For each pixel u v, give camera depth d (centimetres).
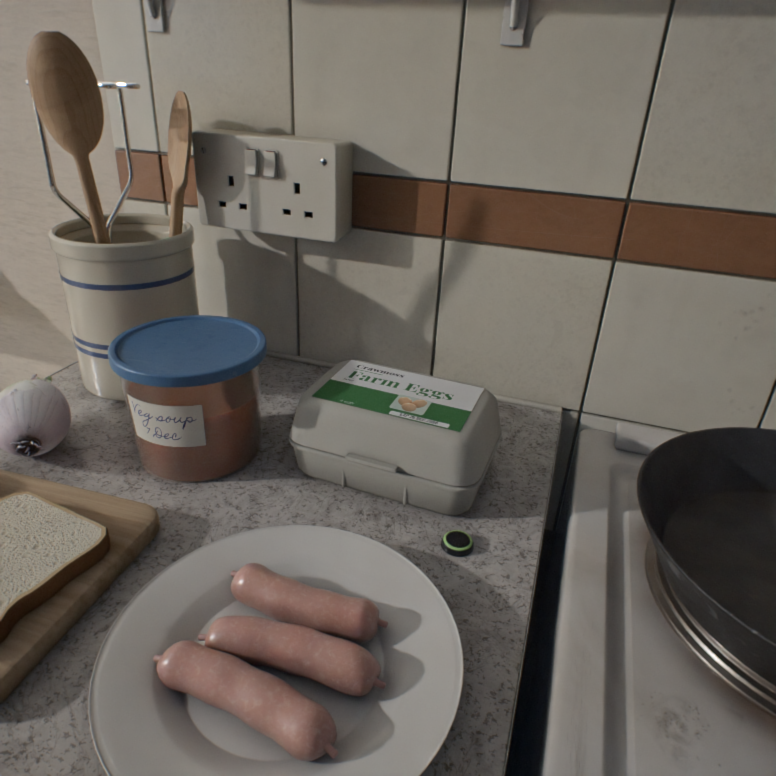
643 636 36.1
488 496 47.3
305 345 66.3
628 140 48.1
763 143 45.4
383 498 46.5
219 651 30.8
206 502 45.1
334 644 31.1
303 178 54.1
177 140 56.0
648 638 36.0
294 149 53.2
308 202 54.9
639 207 49.9
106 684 29.8
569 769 28.5
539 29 46.8
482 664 33.9
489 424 45.4
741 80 44.2
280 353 67.6
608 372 56.7
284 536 39.7
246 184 56.1
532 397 60.3
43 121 45.3
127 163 58.2
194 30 55.5
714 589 37.4
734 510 44.4
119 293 52.6
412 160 54.2
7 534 37.2
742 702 32.5
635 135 47.8
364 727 29.4
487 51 48.6
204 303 68.4
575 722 30.6
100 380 56.8
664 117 46.7
